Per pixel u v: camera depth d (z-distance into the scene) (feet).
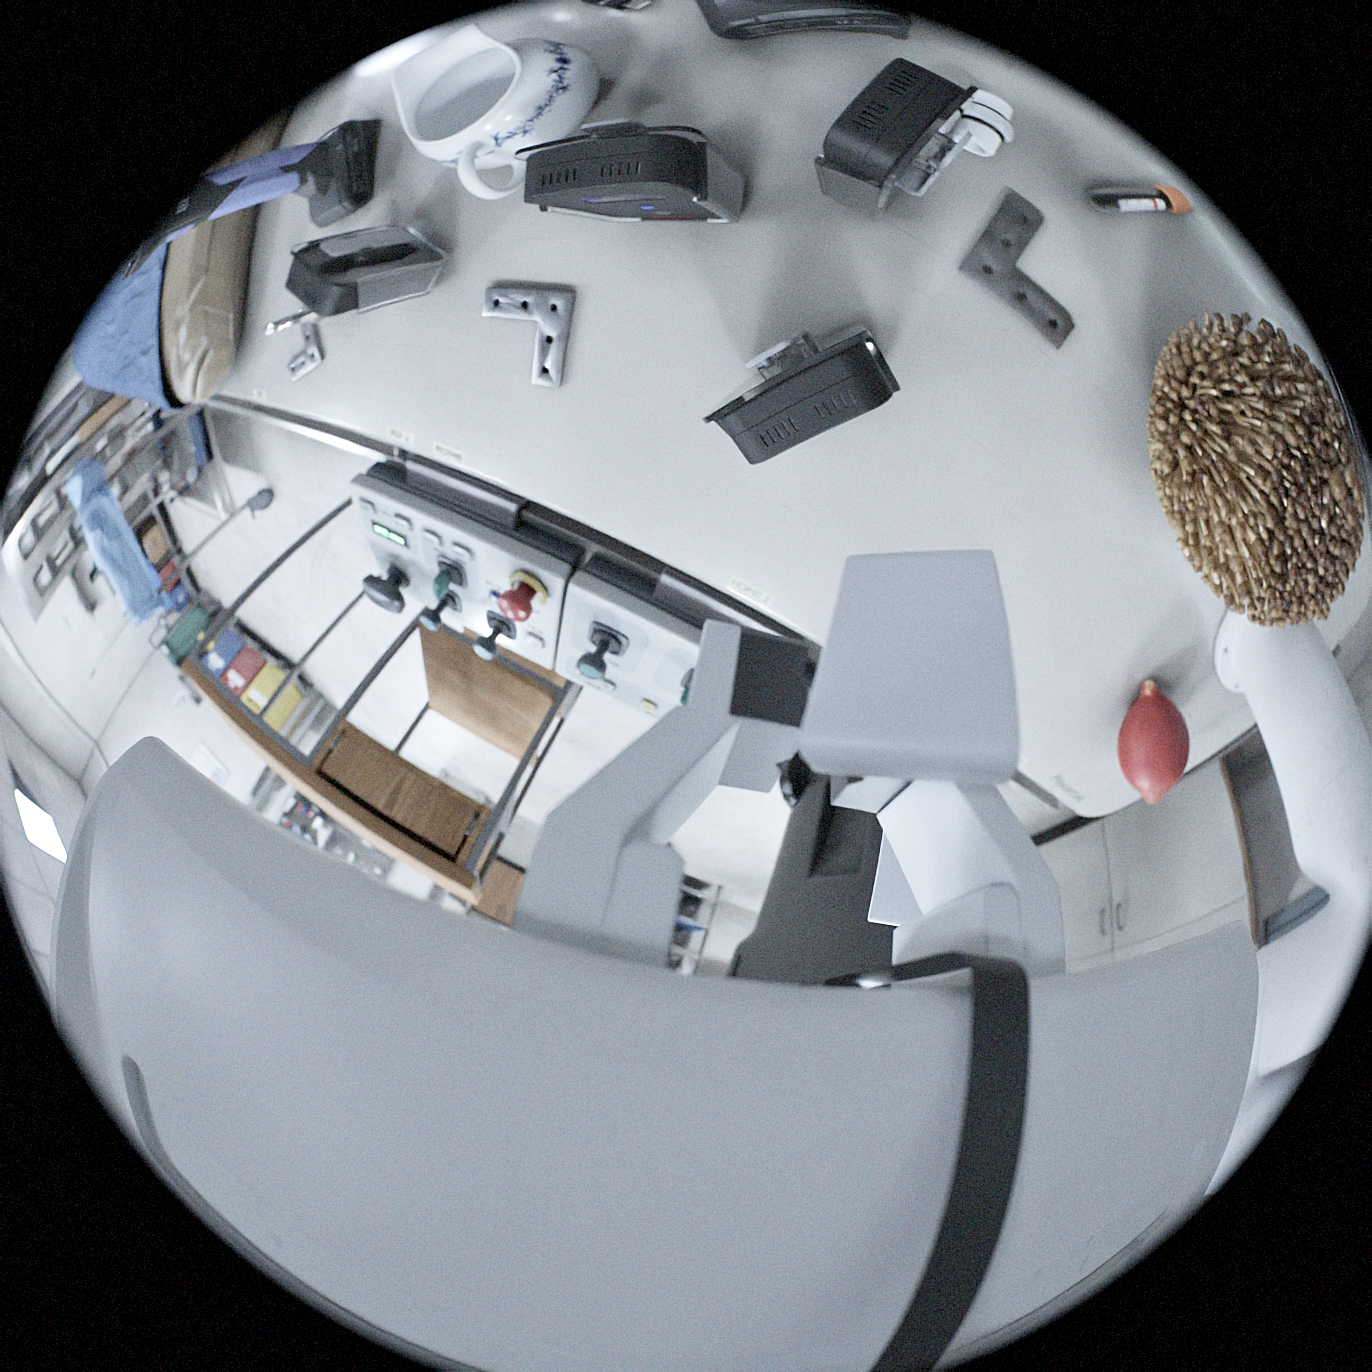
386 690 8.679
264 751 2.363
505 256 0.497
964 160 0.197
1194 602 0.546
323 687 10.372
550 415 0.767
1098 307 0.291
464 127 0.205
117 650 5.810
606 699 6.260
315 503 4.714
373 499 1.003
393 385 0.743
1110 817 4.383
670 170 0.223
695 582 1.091
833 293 0.476
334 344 0.641
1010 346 0.430
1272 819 2.184
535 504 1.086
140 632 6.899
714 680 0.179
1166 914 2.811
